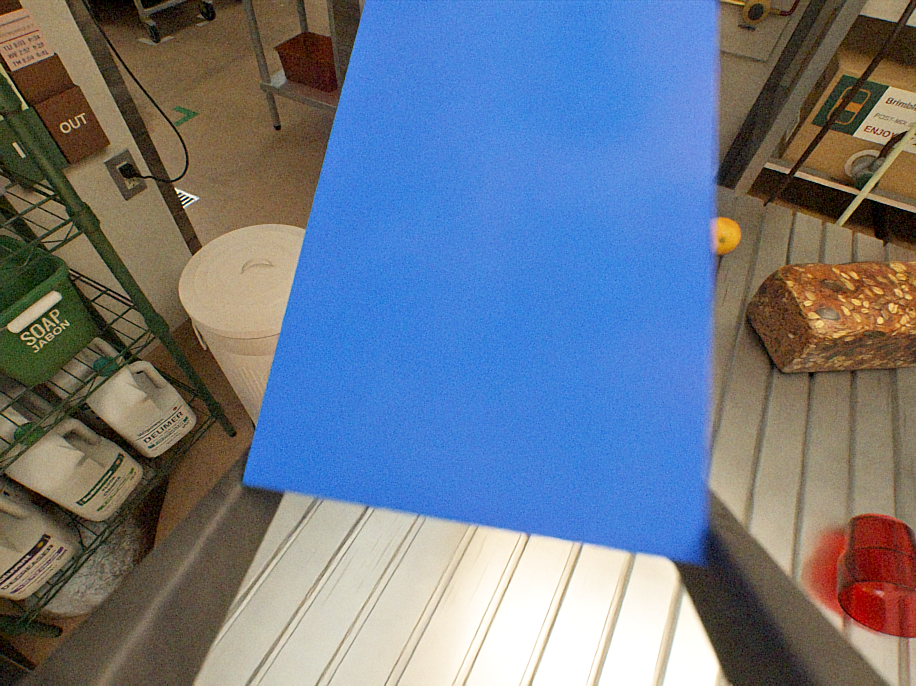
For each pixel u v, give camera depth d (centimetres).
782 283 66.2
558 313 7.9
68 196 74.6
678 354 7.6
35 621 102.3
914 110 87.4
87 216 77.9
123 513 115.9
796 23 120.2
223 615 7.0
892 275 64.7
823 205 118.4
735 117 141.2
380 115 9.1
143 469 122.8
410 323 8.0
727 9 123.0
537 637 46.5
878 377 68.8
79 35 98.3
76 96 97.8
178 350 108.4
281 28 331.5
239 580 7.5
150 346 147.1
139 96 263.4
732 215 92.9
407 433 7.6
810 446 61.3
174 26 324.6
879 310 60.8
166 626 5.6
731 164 147.0
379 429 7.6
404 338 8.0
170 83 274.4
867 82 87.8
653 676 45.1
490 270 8.2
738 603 6.0
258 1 361.2
